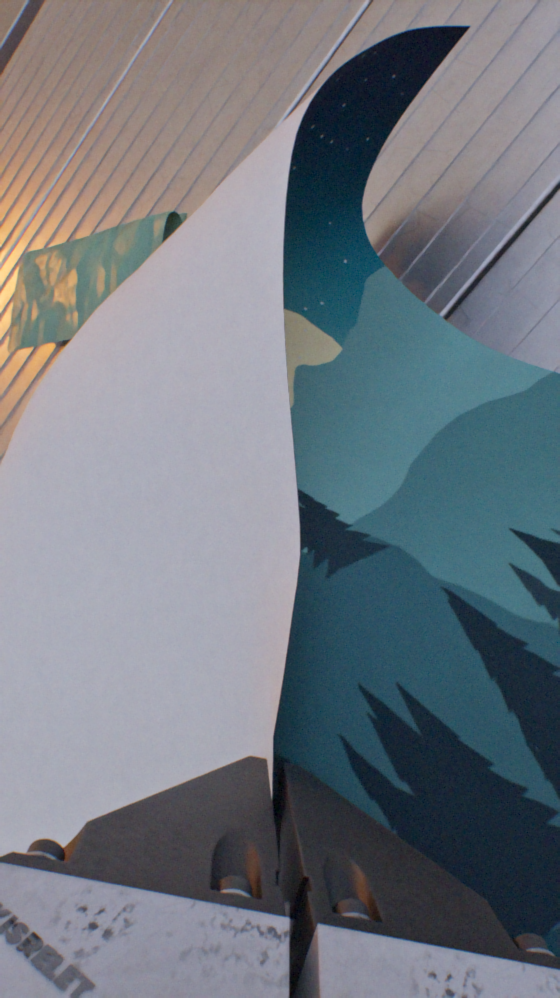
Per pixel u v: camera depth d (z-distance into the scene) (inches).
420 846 5.98
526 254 10.35
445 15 11.99
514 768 5.90
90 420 7.74
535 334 10.03
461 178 11.23
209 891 3.73
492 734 6.01
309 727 6.45
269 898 3.80
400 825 6.06
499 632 6.32
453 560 6.83
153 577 7.26
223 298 6.70
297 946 4.04
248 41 14.81
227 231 6.84
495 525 6.99
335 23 13.49
